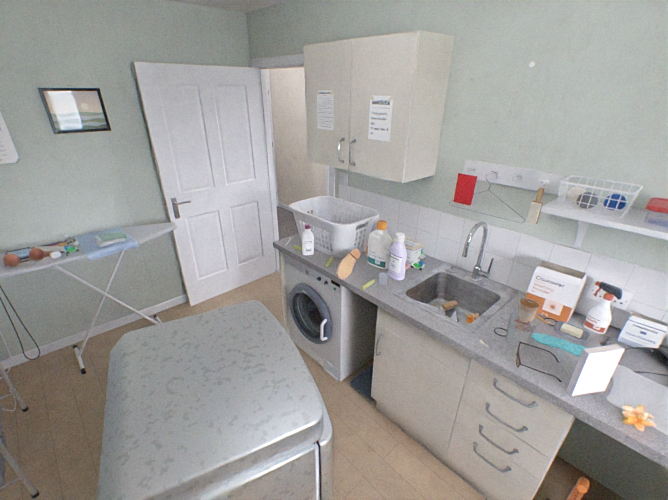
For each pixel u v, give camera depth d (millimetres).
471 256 1908
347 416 2121
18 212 2221
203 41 2598
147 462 870
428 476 1795
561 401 1148
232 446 910
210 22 2585
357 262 2039
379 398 2012
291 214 5521
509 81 1508
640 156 1267
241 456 890
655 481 1572
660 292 1342
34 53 2022
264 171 3234
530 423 1308
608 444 1677
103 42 2213
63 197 2352
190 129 2642
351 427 2053
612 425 1056
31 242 2320
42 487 1735
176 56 2513
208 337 1308
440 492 1724
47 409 2155
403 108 1606
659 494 1576
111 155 2455
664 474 1535
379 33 1909
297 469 1008
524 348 1369
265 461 945
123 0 2207
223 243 3191
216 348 1253
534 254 1652
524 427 1327
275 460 964
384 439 1984
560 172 1472
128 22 2262
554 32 1340
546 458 1304
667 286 1320
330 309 2157
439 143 1846
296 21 2352
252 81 2857
